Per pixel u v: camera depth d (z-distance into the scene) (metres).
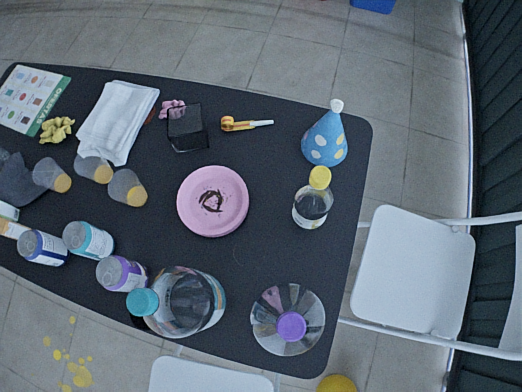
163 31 1.790
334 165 0.712
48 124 0.722
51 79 0.788
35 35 1.827
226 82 1.661
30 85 0.784
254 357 0.586
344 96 1.646
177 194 0.684
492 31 1.427
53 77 0.790
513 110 1.194
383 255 0.937
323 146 0.661
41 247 0.531
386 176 1.509
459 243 0.950
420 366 1.239
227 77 1.672
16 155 0.685
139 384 1.194
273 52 1.733
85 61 1.723
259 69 1.692
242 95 0.766
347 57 1.734
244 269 0.639
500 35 1.336
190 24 1.807
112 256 0.526
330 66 1.709
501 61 1.315
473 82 1.555
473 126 1.532
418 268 0.925
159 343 1.255
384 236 0.955
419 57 1.759
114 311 0.603
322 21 1.826
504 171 1.190
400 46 1.780
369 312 0.885
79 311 1.279
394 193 1.483
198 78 1.669
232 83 1.659
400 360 1.249
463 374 1.088
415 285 0.909
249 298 0.621
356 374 1.232
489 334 1.032
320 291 0.628
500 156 1.258
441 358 1.248
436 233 0.960
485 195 1.333
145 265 0.635
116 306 0.607
